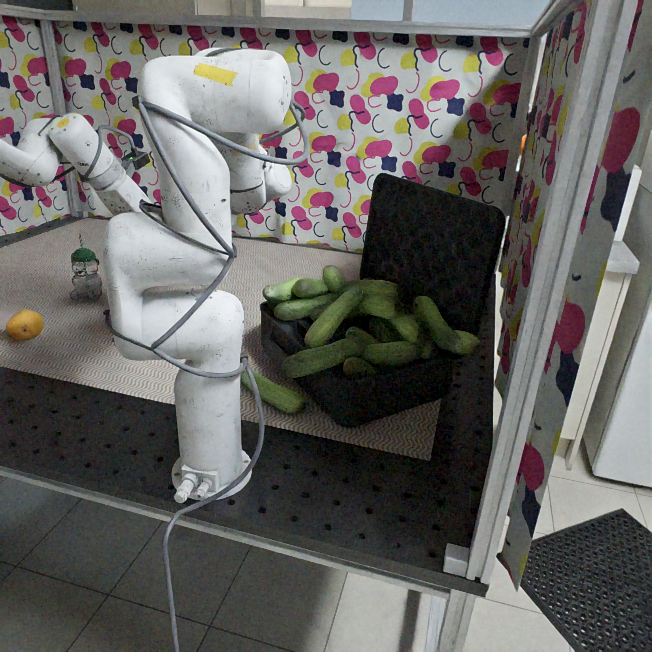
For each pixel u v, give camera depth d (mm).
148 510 851
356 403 958
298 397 986
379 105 1725
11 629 1489
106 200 1157
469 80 1628
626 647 1510
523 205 1364
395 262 1219
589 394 2044
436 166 1741
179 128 608
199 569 1692
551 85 1138
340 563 778
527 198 1331
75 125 998
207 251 665
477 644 1513
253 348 1247
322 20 1624
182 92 630
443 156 1726
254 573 1688
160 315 696
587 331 532
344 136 1790
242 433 962
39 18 1839
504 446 610
